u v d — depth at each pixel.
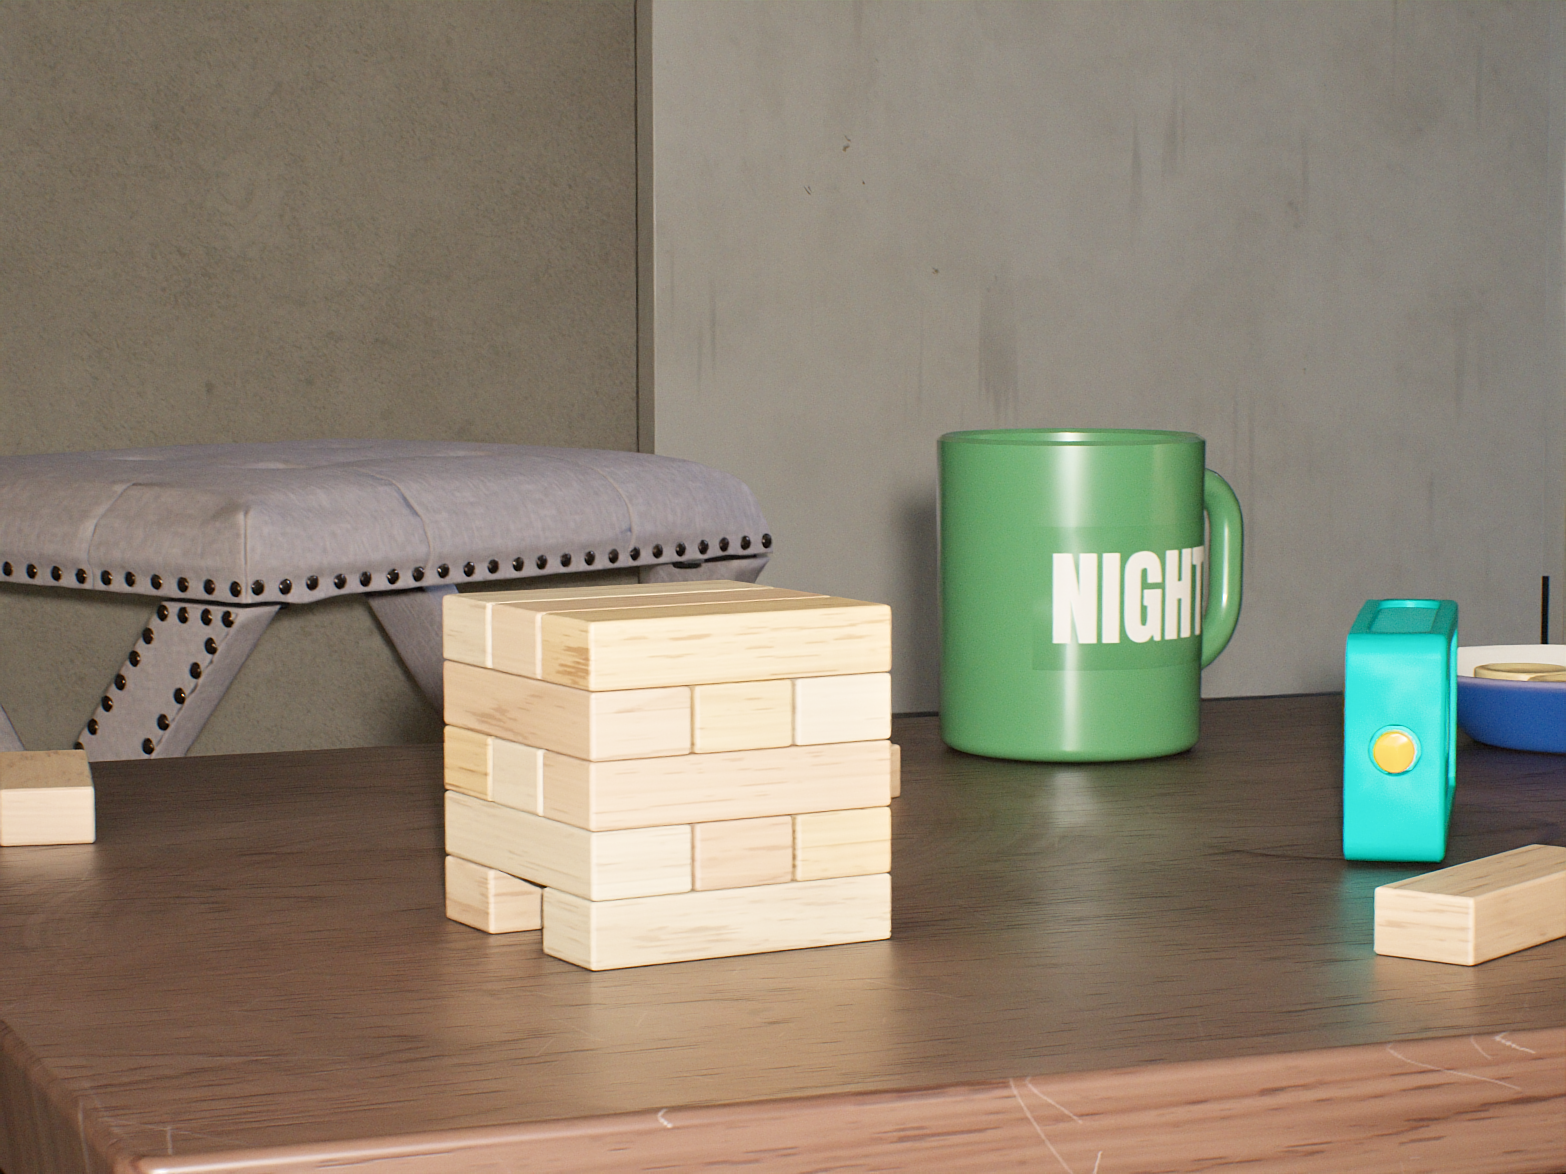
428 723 3.358
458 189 3.327
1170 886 0.907
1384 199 3.298
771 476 3.126
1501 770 1.105
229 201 3.251
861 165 3.129
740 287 3.103
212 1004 0.769
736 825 0.816
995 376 3.187
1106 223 3.210
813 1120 0.683
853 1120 0.686
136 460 2.427
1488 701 1.129
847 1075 0.702
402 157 3.305
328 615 3.316
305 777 1.096
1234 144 3.244
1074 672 1.113
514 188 3.346
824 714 0.825
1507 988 0.782
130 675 2.293
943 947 0.829
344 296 3.296
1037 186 3.185
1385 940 0.817
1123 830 0.993
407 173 3.308
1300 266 3.276
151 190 3.225
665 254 3.078
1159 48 3.212
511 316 3.355
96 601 3.238
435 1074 0.703
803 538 3.141
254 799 1.053
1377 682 0.926
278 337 3.277
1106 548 1.110
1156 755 1.125
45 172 3.190
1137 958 0.816
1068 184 3.194
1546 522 3.446
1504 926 0.815
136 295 3.228
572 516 2.423
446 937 0.842
